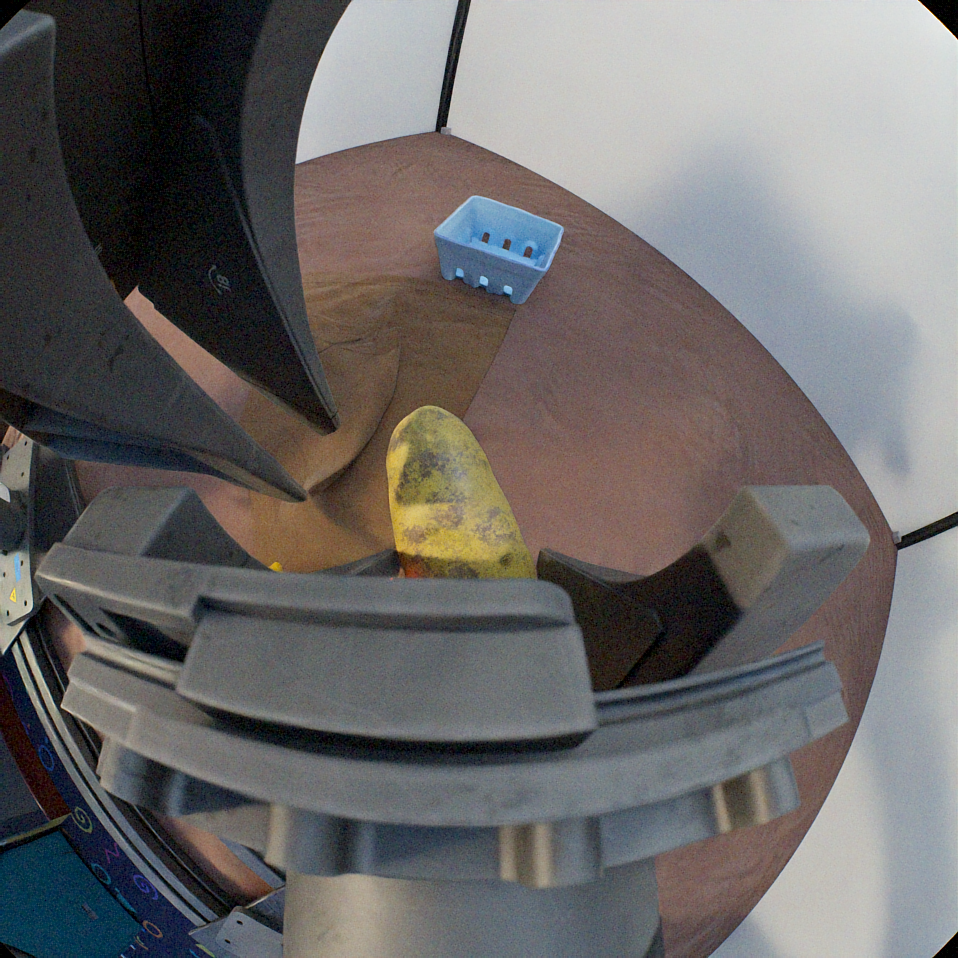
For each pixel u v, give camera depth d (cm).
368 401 33.8
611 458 38.8
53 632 20.8
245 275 5.9
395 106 56.0
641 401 42.7
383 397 34.9
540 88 47.4
